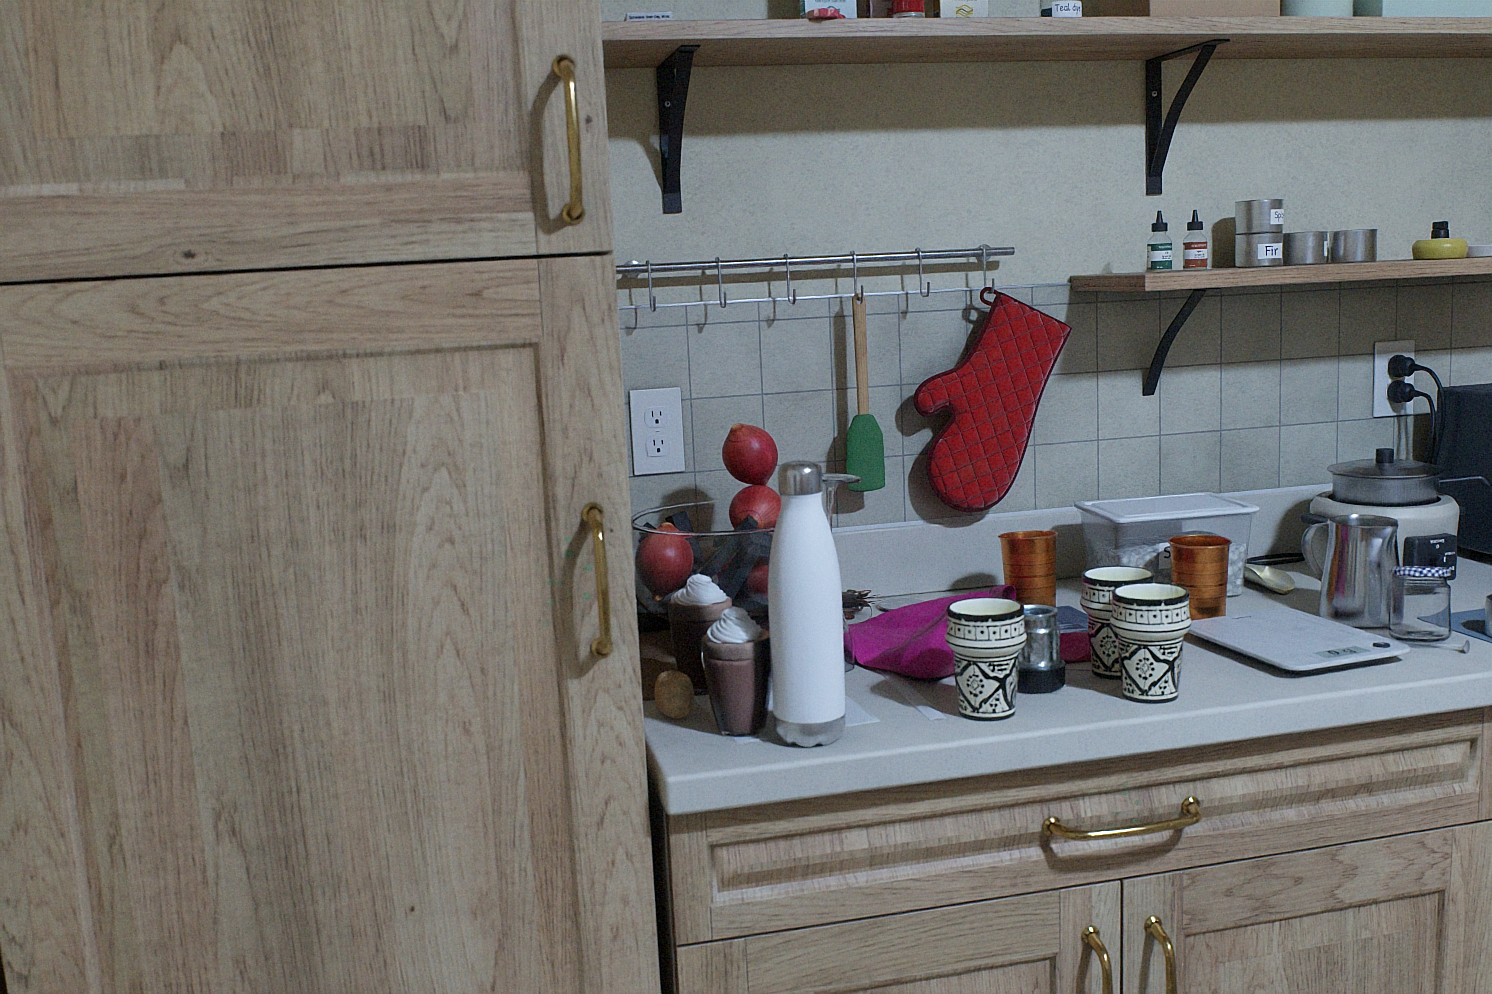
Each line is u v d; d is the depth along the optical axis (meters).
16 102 1.147
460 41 1.213
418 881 1.316
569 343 1.271
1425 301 2.129
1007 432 1.946
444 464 1.264
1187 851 1.492
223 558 1.234
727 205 1.887
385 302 1.231
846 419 1.957
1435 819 1.557
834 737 1.388
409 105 1.212
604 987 1.371
